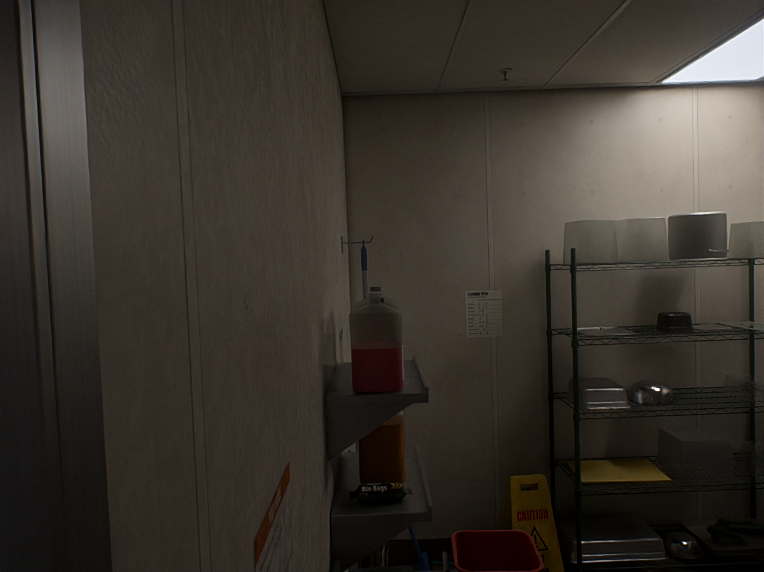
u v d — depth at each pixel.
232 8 0.682
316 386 1.433
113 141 0.355
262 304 0.797
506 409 3.408
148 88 0.414
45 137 0.267
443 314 3.381
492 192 3.351
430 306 3.378
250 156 0.753
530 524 3.104
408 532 3.437
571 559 3.050
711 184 3.359
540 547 3.082
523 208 3.357
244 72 0.735
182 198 0.479
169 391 0.434
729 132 3.346
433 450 3.416
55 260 0.272
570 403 3.410
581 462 3.253
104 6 0.349
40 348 0.257
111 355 0.342
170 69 0.461
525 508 3.120
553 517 3.124
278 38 1.026
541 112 3.333
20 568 0.260
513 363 3.396
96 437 0.304
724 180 3.358
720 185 3.359
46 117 0.268
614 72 3.062
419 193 3.348
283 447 0.924
